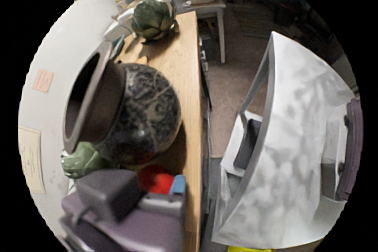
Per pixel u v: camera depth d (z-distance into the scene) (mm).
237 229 131
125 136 72
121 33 302
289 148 132
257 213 128
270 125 147
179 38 204
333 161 65
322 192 81
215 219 206
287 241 80
